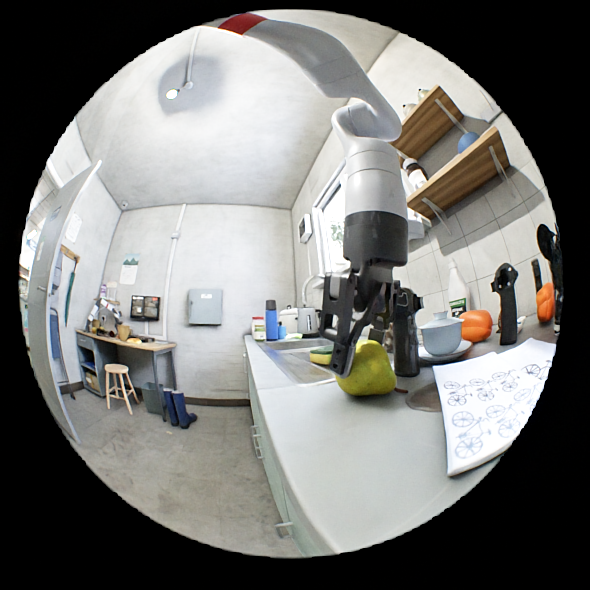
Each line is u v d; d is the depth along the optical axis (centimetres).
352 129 15.6
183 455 55.8
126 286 147.8
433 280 48.6
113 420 49.1
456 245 38.0
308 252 174.7
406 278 61.9
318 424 11.6
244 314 187.2
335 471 5.4
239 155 139.0
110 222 137.2
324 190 140.1
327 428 10.7
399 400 12.6
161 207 184.5
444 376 10.8
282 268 213.9
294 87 70.1
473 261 31.7
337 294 13.1
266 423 12.4
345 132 14.9
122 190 125.5
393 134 13.8
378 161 13.1
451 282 33.5
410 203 41.5
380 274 16.1
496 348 11.2
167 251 175.9
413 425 7.6
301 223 176.6
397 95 37.9
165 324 154.9
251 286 197.4
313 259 162.1
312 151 140.9
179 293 170.3
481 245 28.0
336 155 112.3
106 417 45.5
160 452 48.0
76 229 68.3
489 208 22.0
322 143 130.2
